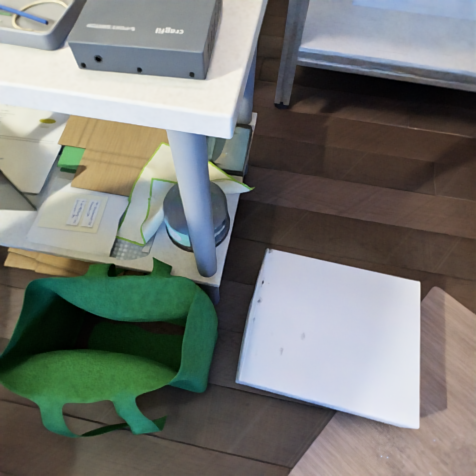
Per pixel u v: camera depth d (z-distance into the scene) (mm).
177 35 254
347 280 833
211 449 765
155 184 768
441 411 793
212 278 705
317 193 1055
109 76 273
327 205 1037
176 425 785
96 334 872
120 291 659
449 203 1039
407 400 718
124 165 800
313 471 744
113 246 737
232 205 781
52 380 596
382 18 1049
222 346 860
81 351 649
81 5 300
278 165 1102
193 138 350
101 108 273
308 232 997
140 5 270
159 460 756
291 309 804
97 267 652
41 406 568
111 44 250
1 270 949
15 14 298
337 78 1275
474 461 751
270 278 837
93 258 725
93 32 256
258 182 1074
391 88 1251
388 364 749
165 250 733
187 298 644
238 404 803
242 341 804
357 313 798
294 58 1031
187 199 451
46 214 755
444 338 865
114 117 279
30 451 764
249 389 817
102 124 844
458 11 1031
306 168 1097
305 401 805
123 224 758
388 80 1269
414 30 1024
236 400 807
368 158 1113
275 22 1420
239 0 316
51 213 756
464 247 976
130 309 657
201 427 783
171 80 270
